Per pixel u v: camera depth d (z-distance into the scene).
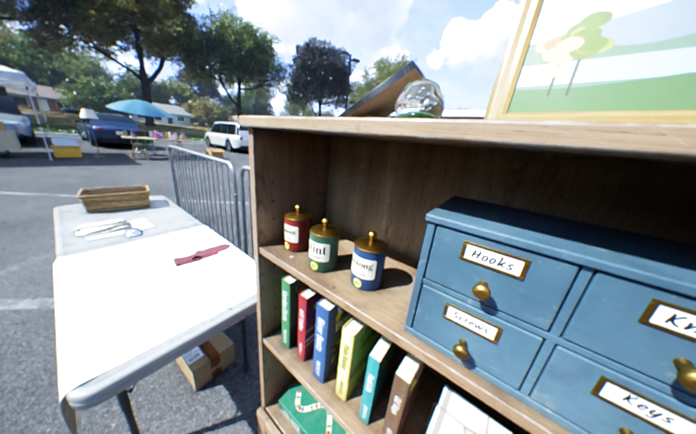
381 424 0.485
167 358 0.622
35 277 1.839
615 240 0.251
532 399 0.257
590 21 0.253
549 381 0.241
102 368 0.557
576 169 0.360
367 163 0.605
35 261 2.035
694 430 0.183
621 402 0.208
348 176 0.655
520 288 0.240
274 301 0.661
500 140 0.199
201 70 23.923
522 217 0.310
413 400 0.515
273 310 0.668
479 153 0.439
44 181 4.409
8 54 38.897
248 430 1.022
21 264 1.978
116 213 1.485
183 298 0.809
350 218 0.683
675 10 0.216
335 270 0.493
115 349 0.607
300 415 0.704
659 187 0.312
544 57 0.279
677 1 0.215
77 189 4.119
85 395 0.505
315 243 0.460
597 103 0.250
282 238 0.620
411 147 0.521
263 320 0.645
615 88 0.241
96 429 0.978
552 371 0.237
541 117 0.276
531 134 0.185
